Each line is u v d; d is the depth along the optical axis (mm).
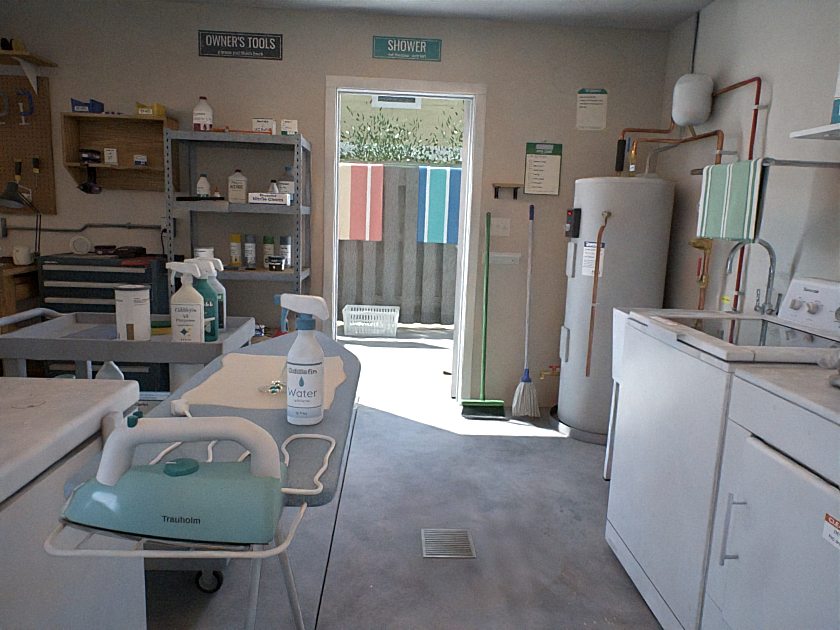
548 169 3759
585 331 3411
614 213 3238
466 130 3852
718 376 1565
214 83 3596
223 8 3529
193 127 3632
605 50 3667
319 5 3464
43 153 3594
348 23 3575
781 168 2567
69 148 3482
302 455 943
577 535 2410
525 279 3881
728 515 1393
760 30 2747
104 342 1756
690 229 3337
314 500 832
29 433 1062
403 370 4825
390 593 1997
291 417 1072
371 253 6481
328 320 3852
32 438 1041
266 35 3562
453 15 3546
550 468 3046
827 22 2318
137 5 3506
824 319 1983
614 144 3764
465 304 3878
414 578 2084
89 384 1359
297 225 3333
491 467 3030
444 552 2247
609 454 2896
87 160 3617
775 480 1289
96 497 730
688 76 3060
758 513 1344
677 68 3552
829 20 2307
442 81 3642
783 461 1271
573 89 3697
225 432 728
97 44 3531
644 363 2021
